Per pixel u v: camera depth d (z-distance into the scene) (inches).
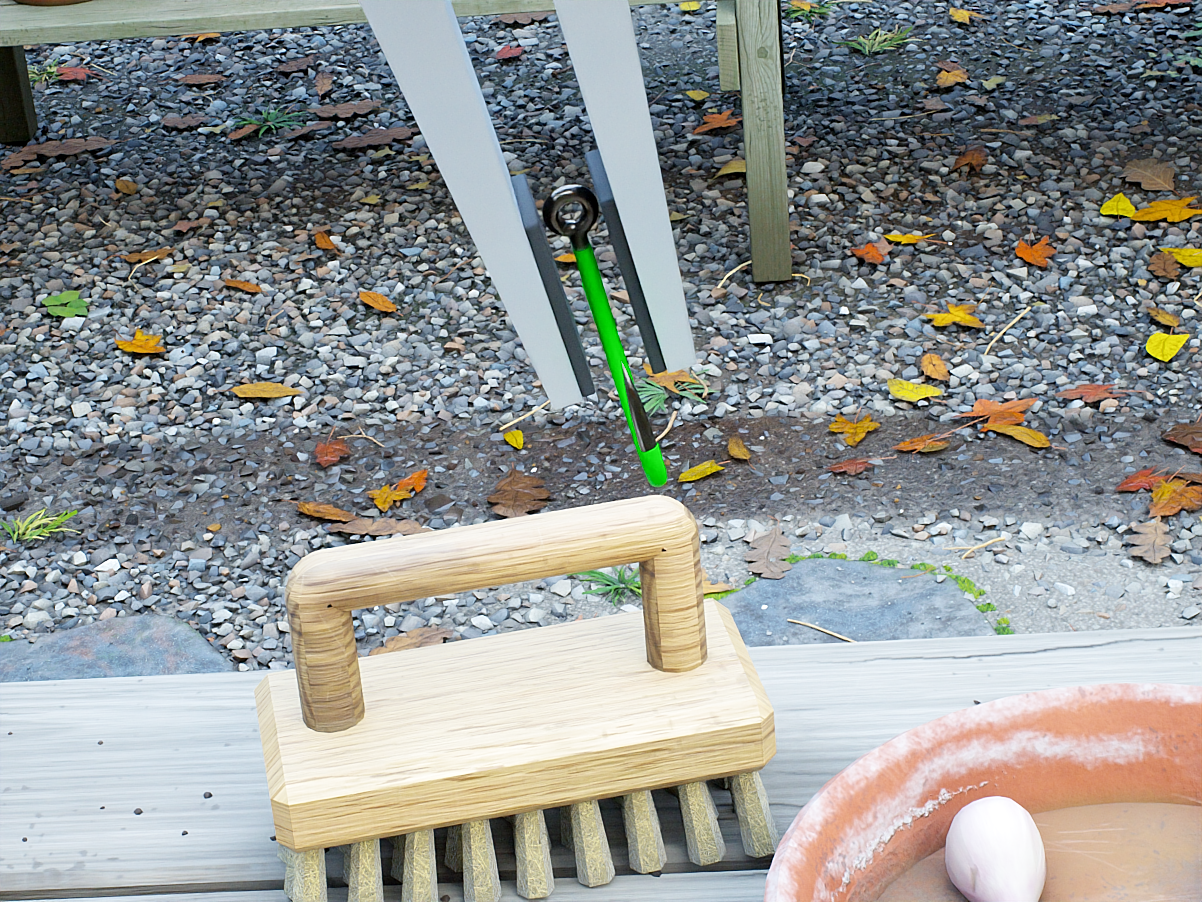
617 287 117.62
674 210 124.04
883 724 29.62
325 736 27.16
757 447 104.31
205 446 108.36
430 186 128.59
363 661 28.28
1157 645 30.49
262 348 115.65
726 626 28.33
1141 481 99.57
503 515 101.70
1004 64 135.62
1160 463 100.97
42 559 101.52
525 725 27.04
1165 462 101.00
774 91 112.78
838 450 103.70
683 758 27.07
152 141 136.26
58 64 147.07
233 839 28.79
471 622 95.73
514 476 103.55
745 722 27.04
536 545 26.78
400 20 13.03
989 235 118.96
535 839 27.31
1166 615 92.38
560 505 101.93
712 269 118.57
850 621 93.17
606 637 28.29
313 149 133.96
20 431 110.75
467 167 13.79
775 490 101.50
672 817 28.50
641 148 13.95
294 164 132.42
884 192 123.68
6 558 101.77
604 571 97.60
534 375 111.56
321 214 127.12
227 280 120.82
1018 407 105.02
